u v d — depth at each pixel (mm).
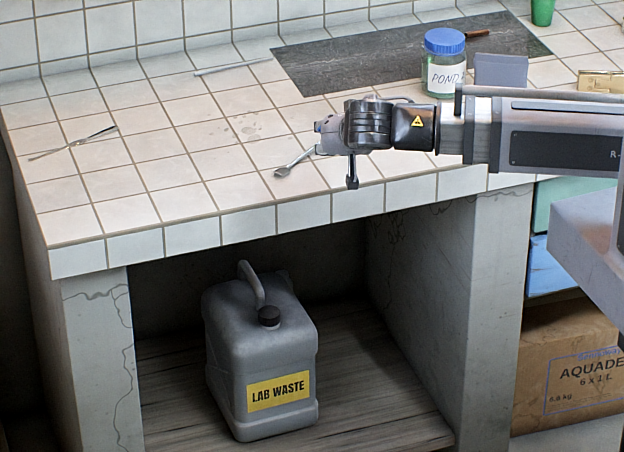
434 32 2830
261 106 2827
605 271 2176
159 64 2972
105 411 2725
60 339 2727
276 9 3042
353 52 3005
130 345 2665
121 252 2504
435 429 3123
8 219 3096
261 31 3057
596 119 2199
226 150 2695
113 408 2728
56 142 2725
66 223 2504
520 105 2227
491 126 2203
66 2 2872
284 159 2668
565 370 3241
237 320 3002
